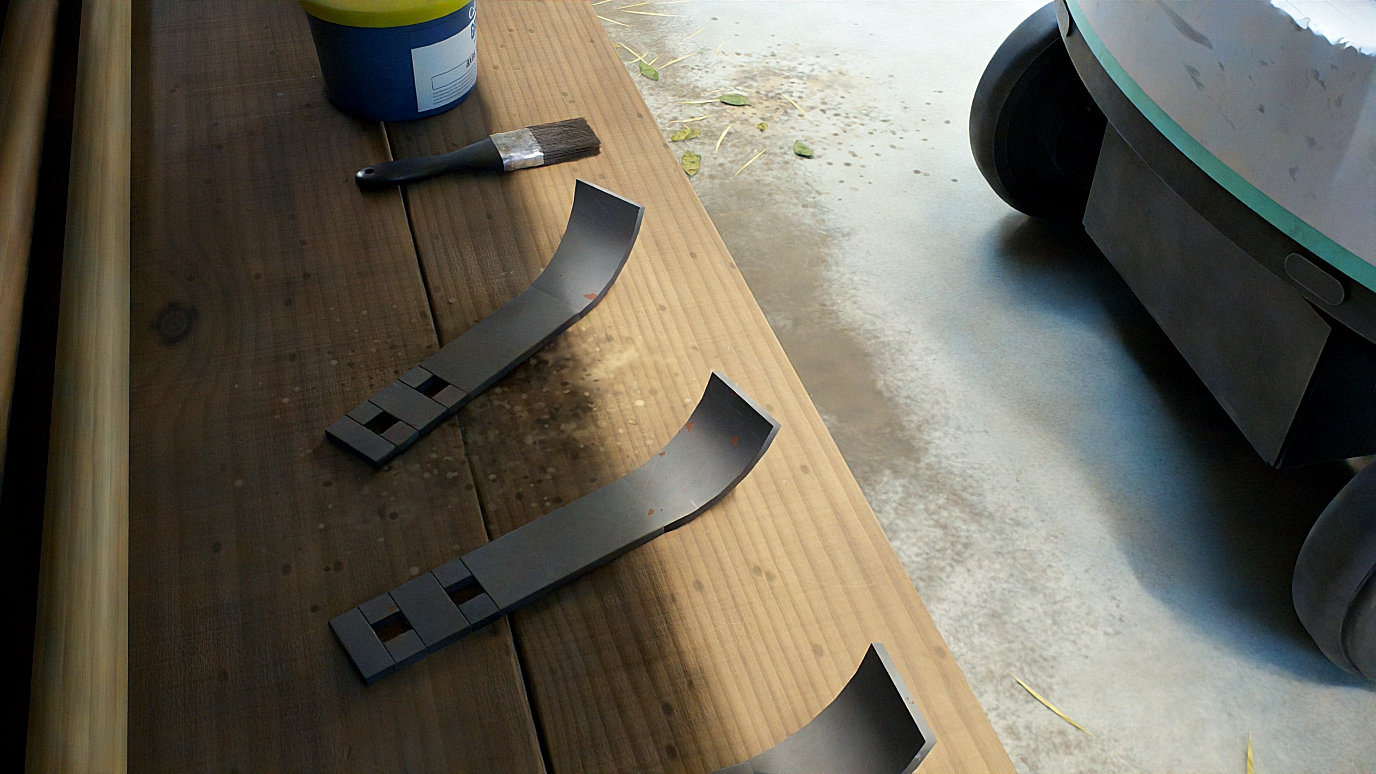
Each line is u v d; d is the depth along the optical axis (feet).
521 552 1.674
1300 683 2.360
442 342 2.025
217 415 1.883
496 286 2.125
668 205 2.310
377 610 1.600
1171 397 2.940
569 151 2.395
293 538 1.709
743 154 3.690
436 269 2.157
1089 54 2.625
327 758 1.464
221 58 2.690
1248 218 2.192
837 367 2.995
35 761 1.351
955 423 2.865
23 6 2.638
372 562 1.680
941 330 3.109
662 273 2.158
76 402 1.752
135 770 1.449
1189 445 2.824
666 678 1.553
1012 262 3.320
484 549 1.677
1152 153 2.401
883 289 3.226
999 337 3.092
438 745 1.479
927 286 3.238
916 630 1.612
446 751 1.473
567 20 2.846
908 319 3.138
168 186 2.329
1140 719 2.298
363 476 1.796
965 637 2.427
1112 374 2.997
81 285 1.947
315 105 2.552
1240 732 2.281
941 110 3.894
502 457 1.824
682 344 2.021
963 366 3.010
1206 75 2.197
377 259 2.174
